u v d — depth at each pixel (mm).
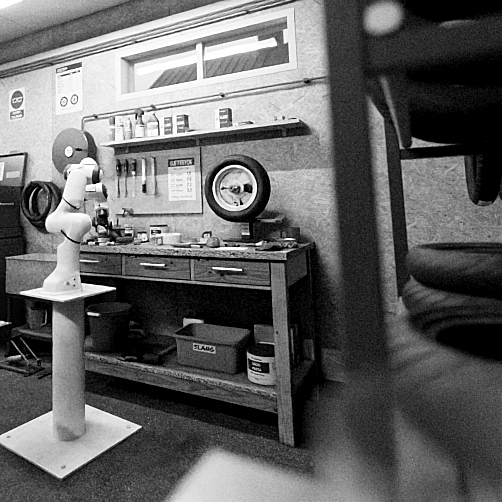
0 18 3633
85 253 2655
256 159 2759
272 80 2743
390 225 2342
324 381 2457
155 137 2964
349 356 440
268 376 2102
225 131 2720
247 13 2866
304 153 2607
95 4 3426
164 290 3037
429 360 534
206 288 2872
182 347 2377
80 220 2118
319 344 2484
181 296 2964
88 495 1650
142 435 2076
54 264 3062
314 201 2556
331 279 2476
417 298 1041
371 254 436
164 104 3112
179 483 1710
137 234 3190
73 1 3368
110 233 2804
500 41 398
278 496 331
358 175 448
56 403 2049
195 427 2140
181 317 2952
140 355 2494
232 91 2842
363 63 453
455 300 953
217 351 2277
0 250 3500
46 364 3056
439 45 423
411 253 1092
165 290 3033
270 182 2701
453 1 1243
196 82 3022
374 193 440
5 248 3544
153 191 3066
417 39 433
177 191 3022
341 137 459
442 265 971
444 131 1112
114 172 3323
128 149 3284
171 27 3169
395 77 612
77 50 3617
